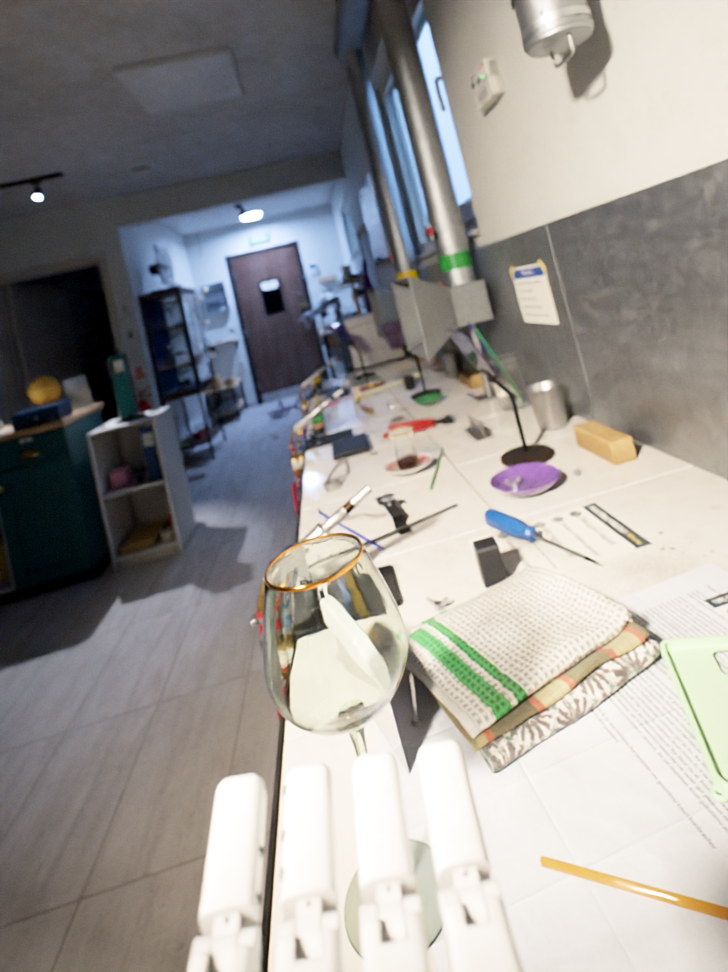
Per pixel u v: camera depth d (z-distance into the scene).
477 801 0.420
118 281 5.051
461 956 0.121
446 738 0.484
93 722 1.825
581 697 0.476
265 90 3.530
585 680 0.488
